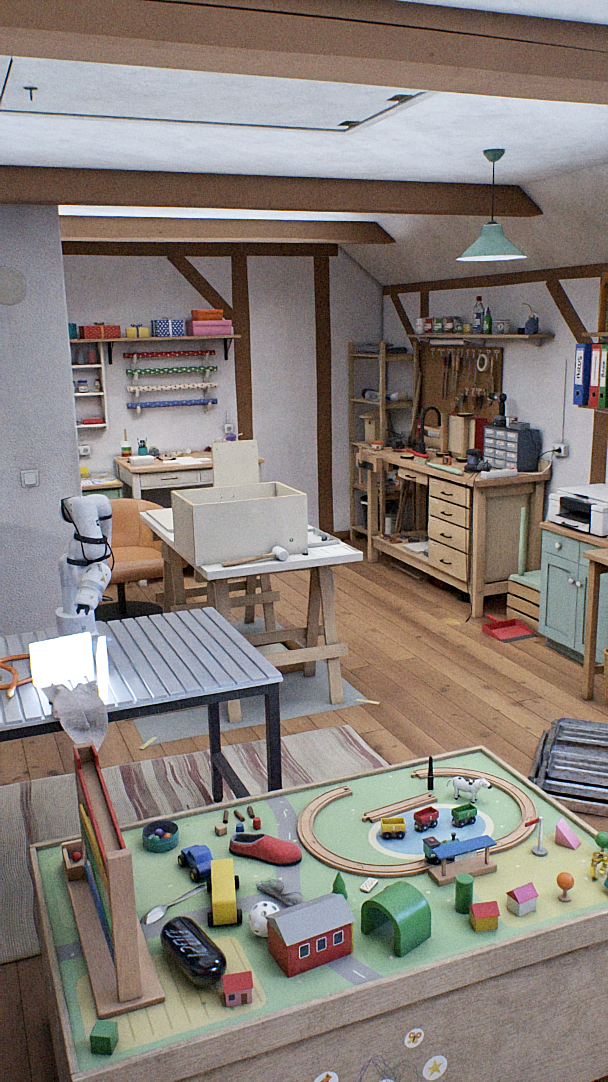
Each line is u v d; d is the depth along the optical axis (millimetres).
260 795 2499
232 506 4034
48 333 4326
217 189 4153
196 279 6759
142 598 6158
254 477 5389
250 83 2596
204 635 3039
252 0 1852
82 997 1779
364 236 6259
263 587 5223
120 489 6329
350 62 1963
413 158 3873
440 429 6359
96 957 1867
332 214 5796
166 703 2579
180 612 3289
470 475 5519
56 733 4129
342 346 7315
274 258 6948
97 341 6358
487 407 6068
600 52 2170
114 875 1674
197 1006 1748
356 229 6226
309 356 7227
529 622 5346
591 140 3570
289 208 4351
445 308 6472
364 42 1956
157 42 1804
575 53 2146
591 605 4243
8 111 2846
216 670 2727
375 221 6257
